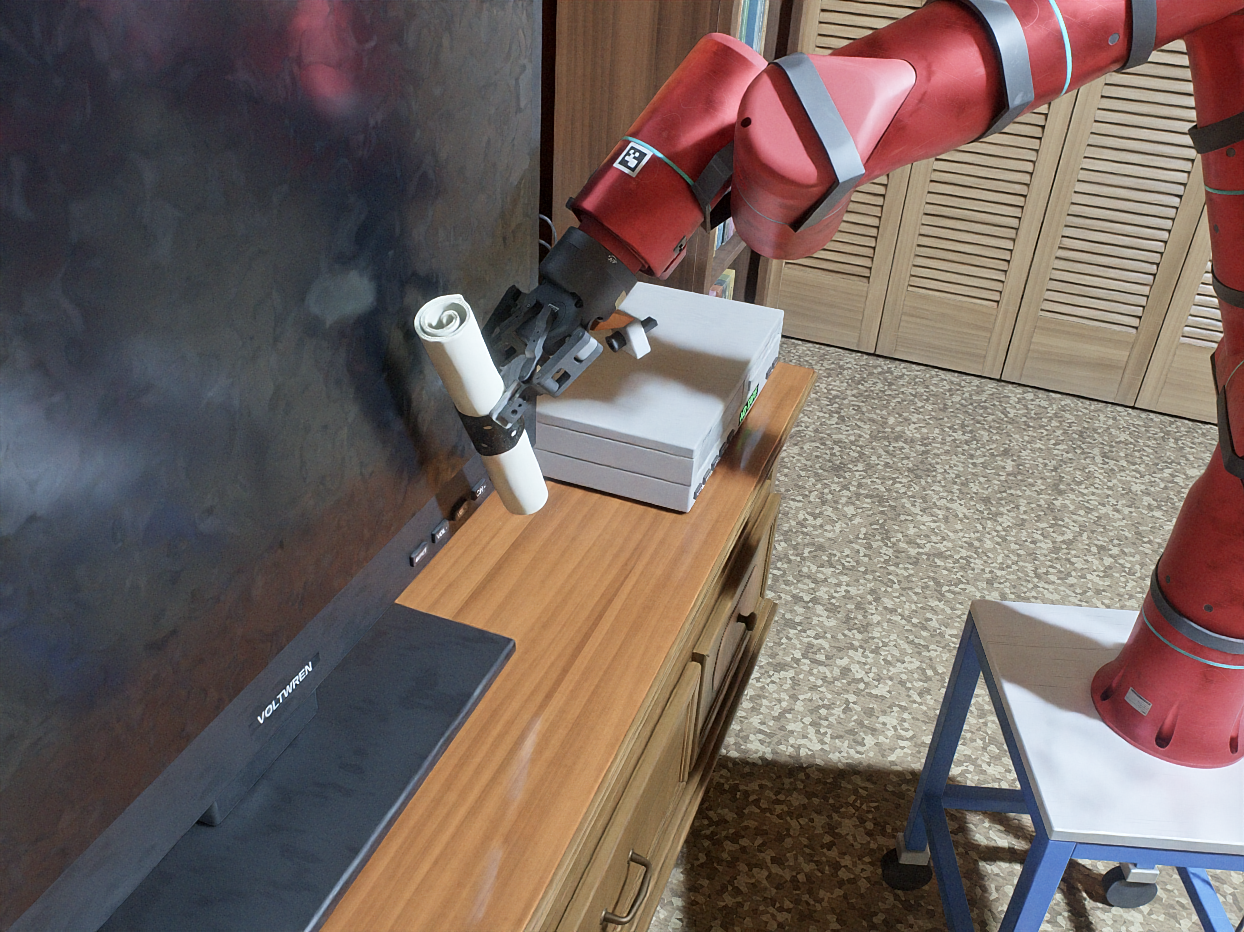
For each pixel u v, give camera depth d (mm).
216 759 771
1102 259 2713
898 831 1652
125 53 545
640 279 1699
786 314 3082
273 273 701
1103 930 1524
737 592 1491
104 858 680
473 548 1202
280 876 809
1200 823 1030
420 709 961
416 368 914
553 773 935
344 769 898
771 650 1985
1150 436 2753
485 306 1013
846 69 757
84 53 522
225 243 650
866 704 1880
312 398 777
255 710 804
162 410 633
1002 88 774
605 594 1146
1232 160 905
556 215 1697
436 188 874
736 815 1660
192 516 681
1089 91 2535
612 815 1152
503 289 1042
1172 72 2462
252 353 700
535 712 995
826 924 1508
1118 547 2326
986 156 2698
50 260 532
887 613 2094
